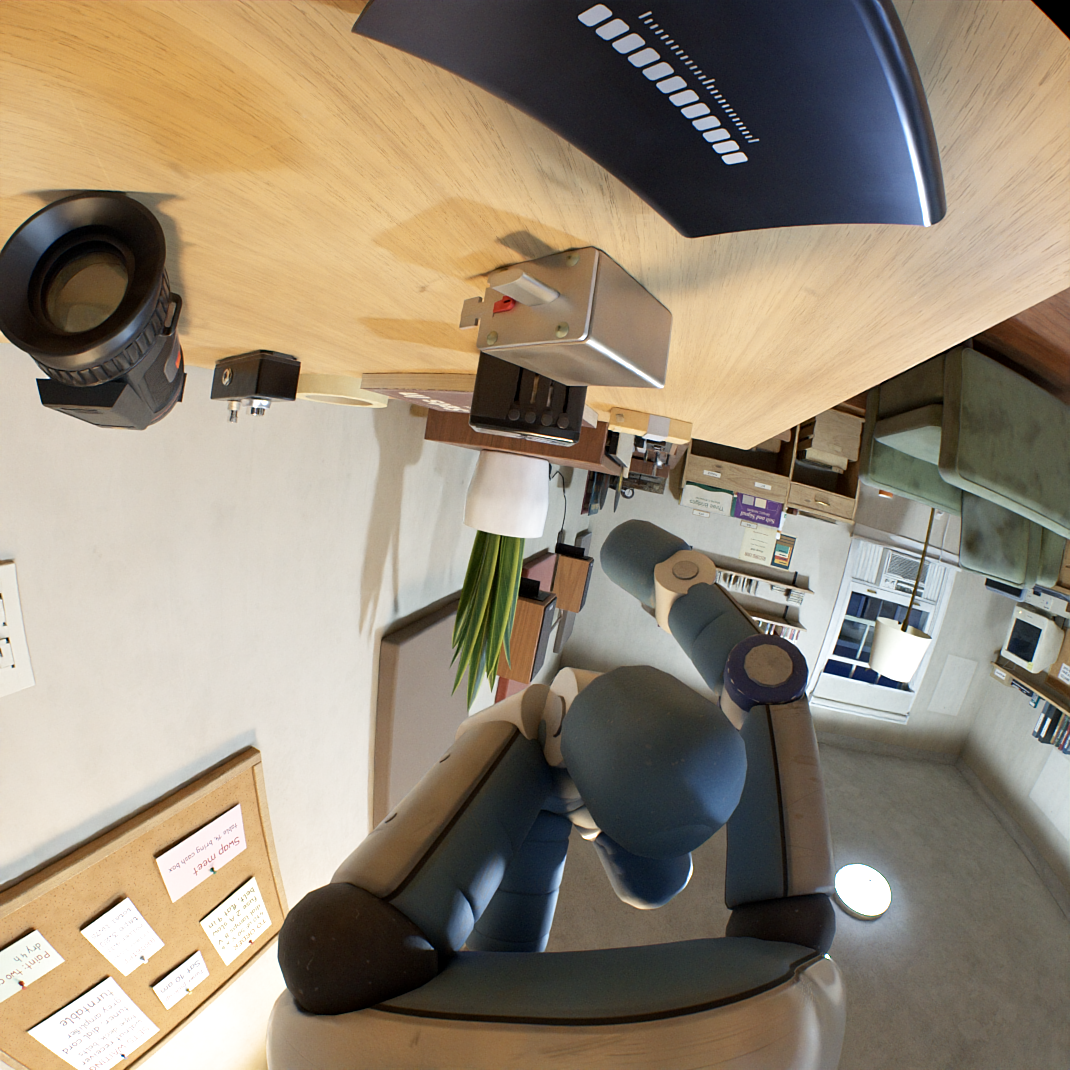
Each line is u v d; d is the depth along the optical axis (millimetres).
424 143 63
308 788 702
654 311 125
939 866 1328
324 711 718
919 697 2488
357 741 841
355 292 160
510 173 73
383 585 826
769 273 87
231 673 504
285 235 105
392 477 772
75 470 269
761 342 135
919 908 1108
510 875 79
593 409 385
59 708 276
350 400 467
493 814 56
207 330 217
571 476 2286
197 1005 395
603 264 103
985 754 1980
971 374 766
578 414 224
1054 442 641
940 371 919
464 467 1045
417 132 60
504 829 56
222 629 481
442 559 1047
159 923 362
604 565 124
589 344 110
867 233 53
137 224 68
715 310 122
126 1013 259
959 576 2257
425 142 63
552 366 141
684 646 98
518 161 68
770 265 83
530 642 1381
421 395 371
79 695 299
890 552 2436
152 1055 265
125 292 79
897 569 2429
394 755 912
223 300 164
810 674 2843
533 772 67
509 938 74
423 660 957
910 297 65
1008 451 746
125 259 78
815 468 2632
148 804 381
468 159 69
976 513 1176
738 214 57
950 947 800
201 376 372
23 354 189
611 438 625
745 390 203
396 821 52
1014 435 725
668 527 3090
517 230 99
